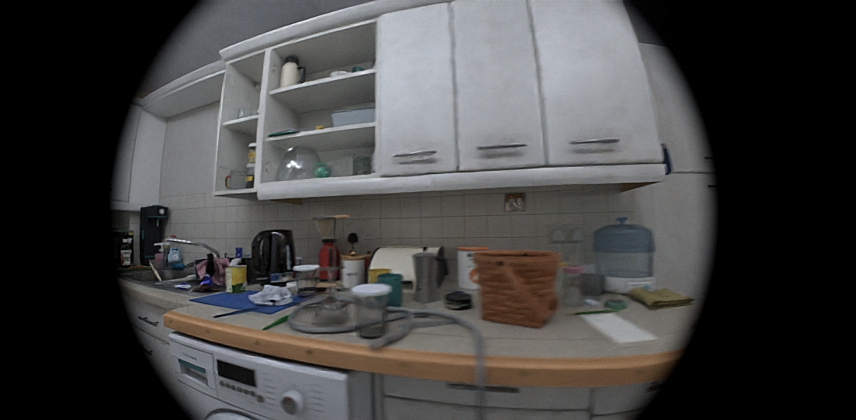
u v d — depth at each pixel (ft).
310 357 1.772
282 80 4.028
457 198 4.019
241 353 1.928
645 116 2.587
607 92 2.700
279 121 4.203
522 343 1.712
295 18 4.357
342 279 3.658
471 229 3.942
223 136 4.173
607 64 2.709
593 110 2.730
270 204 4.831
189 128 5.612
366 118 3.660
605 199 3.521
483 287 2.186
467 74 3.091
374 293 1.835
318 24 3.611
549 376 1.410
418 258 2.843
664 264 3.563
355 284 3.571
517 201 3.791
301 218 4.648
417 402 2.006
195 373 2.155
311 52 4.119
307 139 3.910
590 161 2.717
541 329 1.936
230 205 5.077
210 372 1.970
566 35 2.834
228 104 4.244
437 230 4.062
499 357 1.529
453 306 2.524
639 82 2.612
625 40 2.659
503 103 2.972
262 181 3.844
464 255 3.428
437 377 1.560
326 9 4.216
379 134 3.323
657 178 2.556
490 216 3.889
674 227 3.555
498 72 3.004
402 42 3.319
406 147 3.217
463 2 3.157
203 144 5.439
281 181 3.702
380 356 1.656
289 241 3.755
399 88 3.286
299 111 4.628
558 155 2.800
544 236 3.695
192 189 5.438
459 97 3.098
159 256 4.821
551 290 2.059
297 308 2.353
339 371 1.743
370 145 4.266
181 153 5.625
